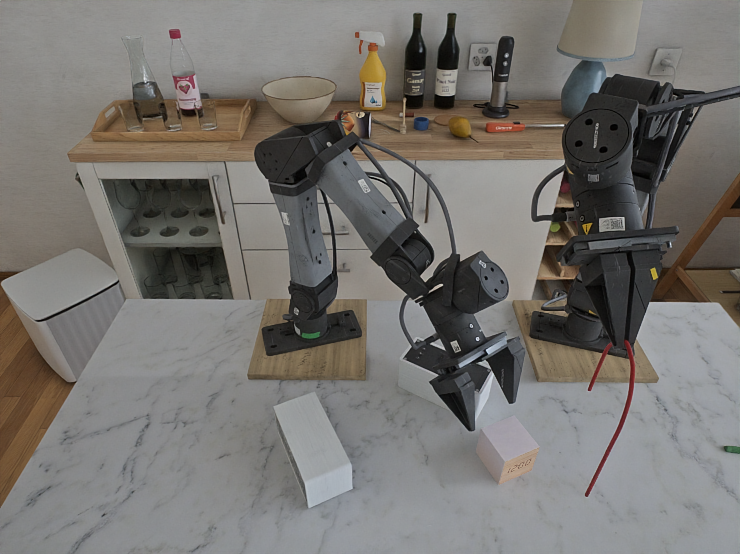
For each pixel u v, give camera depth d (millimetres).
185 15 1700
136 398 900
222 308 1091
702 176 2067
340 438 832
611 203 516
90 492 760
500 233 1700
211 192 1607
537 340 989
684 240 2258
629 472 781
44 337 1714
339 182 719
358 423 855
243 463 797
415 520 724
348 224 1676
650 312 1074
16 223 2194
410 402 890
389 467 790
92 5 1681
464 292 700
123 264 1774
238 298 1870
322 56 1781
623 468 787
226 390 913
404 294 1860
